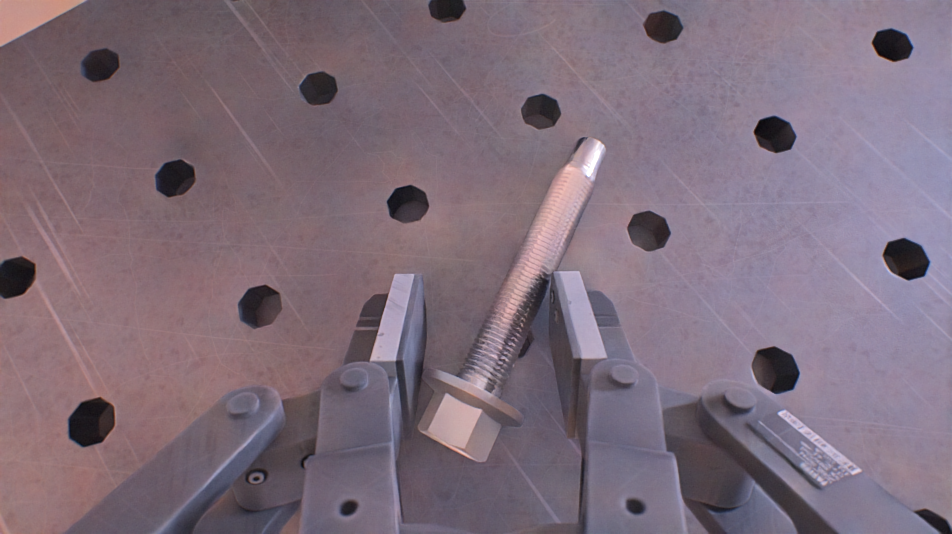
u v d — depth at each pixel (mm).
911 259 158
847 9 176
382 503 70
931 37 172
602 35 175
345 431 88
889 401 142
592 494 71
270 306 164
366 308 129
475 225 157
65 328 151
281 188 161
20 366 148
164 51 176
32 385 146
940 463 138
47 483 139
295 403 101
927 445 139
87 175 164
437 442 141
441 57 174
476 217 158
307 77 173
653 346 147
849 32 174
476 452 121
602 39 174
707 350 146
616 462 75
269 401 94
